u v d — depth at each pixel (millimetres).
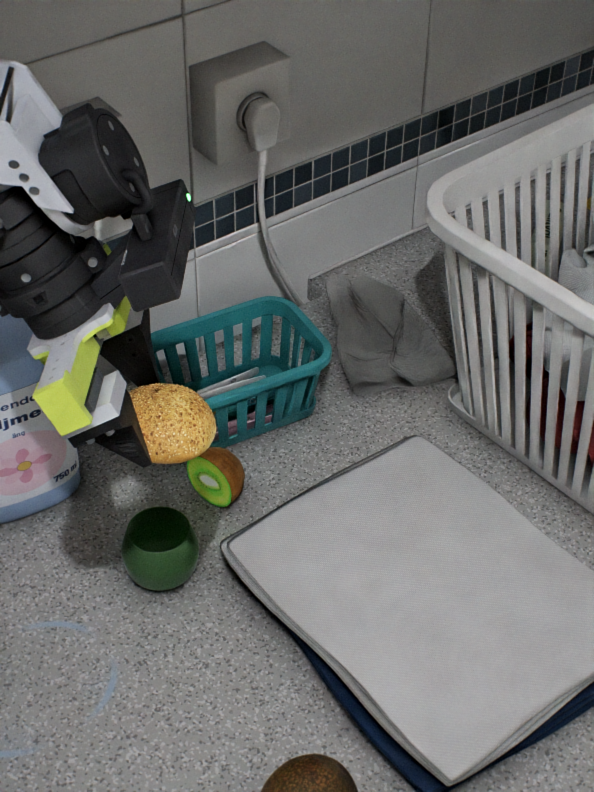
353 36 1286
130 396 825
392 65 1343
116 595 1106
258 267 1387
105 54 1118
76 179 750
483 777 979
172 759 988
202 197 1280
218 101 1169
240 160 1284
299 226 1391
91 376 801
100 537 1155
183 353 1389
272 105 1183
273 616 1091
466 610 1038
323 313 1399
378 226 1473
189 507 1184
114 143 769
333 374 1324
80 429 794
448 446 1247
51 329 812
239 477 1159
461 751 942
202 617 1090
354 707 1003
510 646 1011
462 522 1109
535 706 969
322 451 1240
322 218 1407
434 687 981
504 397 1190
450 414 1281
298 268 1428
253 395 1201
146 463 849
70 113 756
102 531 1161
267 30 1214
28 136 758
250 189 1315
